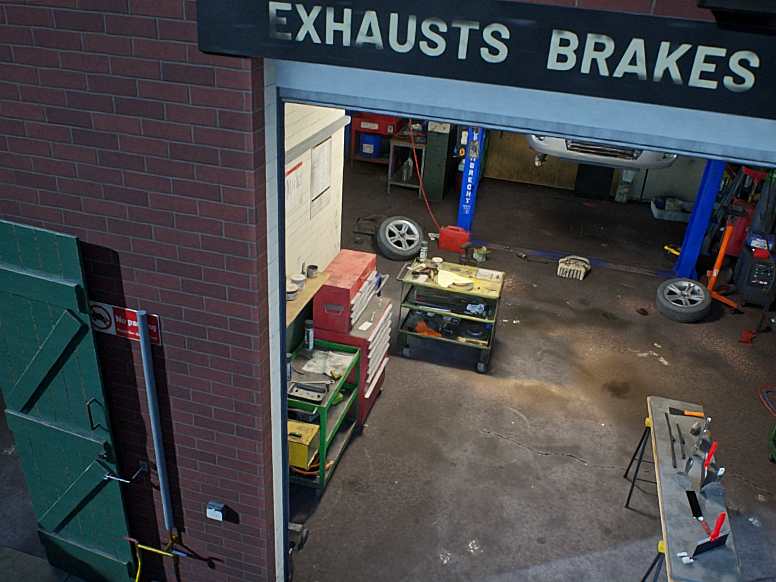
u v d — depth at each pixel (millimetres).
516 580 4319
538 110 2399
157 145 2621
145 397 3282
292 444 4158
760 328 7503
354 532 4583
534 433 5673
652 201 10959
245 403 3123
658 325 7529
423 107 2544
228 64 2393
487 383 6283
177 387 3192
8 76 2656
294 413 4890
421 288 6635
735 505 5058
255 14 2272
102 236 2898
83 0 2425
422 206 10430
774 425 5998
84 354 3137
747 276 7936
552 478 5196
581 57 2068
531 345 6950
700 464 4317
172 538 3700
